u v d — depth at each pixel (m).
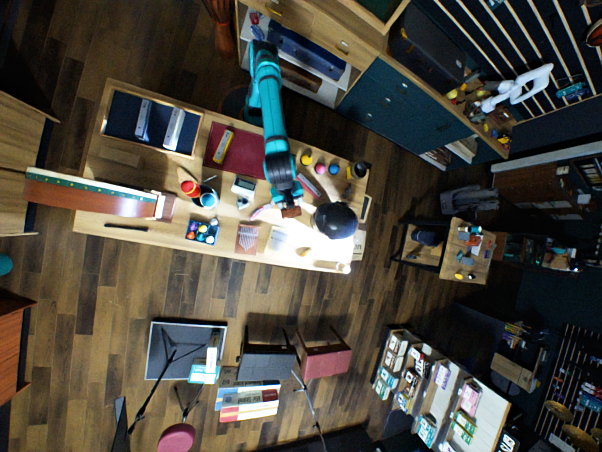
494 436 1.330
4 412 1.161
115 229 0.744
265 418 1.995
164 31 1.349
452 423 1.538
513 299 4.071
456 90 1.302
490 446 1.334
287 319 1.971
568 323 3.167
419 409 1.803
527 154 2.530
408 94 1.391
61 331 1.292
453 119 1.515
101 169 0.707
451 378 1.755
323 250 1.103
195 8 1.403
